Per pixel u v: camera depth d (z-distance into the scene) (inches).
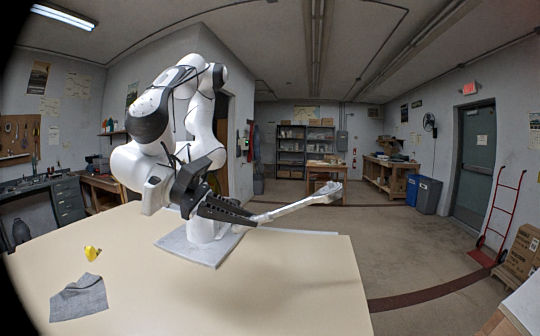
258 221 13.51
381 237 82.52
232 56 91.94
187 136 62.53
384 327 30.40
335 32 70.71
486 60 47.22
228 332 9.38
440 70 84.73
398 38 65.18
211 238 22.82
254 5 50.20
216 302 12.58
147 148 10.66
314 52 89.00
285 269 19.29
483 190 67.58
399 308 36.04
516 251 25.55
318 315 12.22
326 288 15.96
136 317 6.98
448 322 23.68
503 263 31.23
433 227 85.18
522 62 23.18
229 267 18.53
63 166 37.48
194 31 55.22
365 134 226.27
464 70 68.21
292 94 197.99
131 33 42.52
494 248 44.55
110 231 18.01
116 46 45.32
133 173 9.63
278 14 57.67
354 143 229.09
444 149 100.99
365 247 74.57
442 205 99.69
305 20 58.51
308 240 26.58
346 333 9.86
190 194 11.72
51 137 26.66
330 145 232.00
